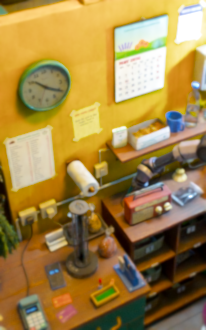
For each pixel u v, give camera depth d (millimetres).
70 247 2483
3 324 2158
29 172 2295
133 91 2298
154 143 2398
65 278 2339
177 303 3149
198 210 2581
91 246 2486
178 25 2212
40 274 2359
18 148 2179
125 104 2342
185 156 2214
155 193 2482
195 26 2265
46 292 2281
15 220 2426
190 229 2776
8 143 2136
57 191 2465
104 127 2364
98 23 2003
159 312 3101
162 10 2122
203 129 2484
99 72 2153
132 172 2664
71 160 2373
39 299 2217
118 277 2337
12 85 1977
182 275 2957
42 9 1902
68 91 2084
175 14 2170
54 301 2242
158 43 2201
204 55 2300
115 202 2639
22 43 1889
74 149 2352
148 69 2263
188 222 2893
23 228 2503
